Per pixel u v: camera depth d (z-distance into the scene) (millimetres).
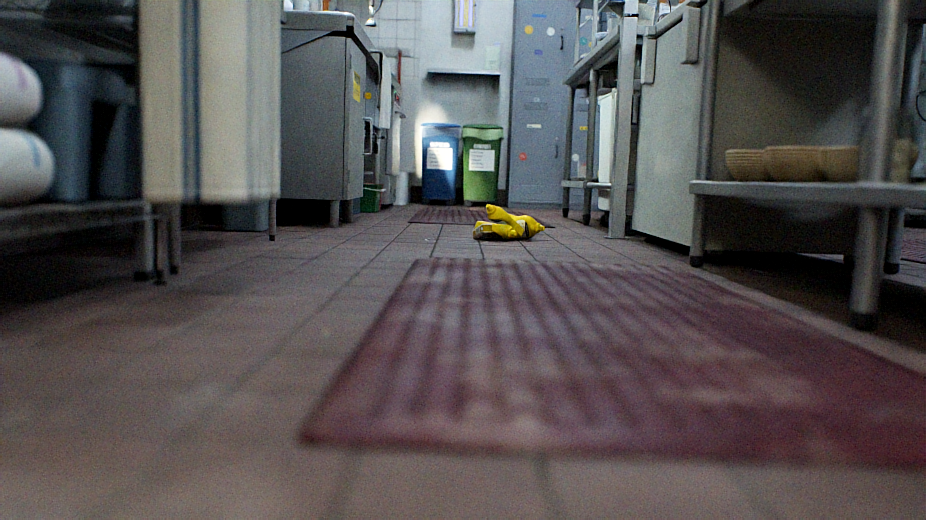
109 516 522
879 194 1231
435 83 6567
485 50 6378
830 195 1393
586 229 3862
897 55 1254
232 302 1375
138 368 899
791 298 1676
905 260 2763
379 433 681
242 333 1112
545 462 651
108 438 666
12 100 1059
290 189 3248
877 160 1275
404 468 623
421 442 667
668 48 2785
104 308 1265
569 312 1315
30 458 614
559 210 6210
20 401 758
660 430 704
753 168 2014
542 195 6231
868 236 1291
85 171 1265
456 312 1273
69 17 1694
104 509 532
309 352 1009
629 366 946
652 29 2957
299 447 661
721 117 2285
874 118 1275
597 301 1449
